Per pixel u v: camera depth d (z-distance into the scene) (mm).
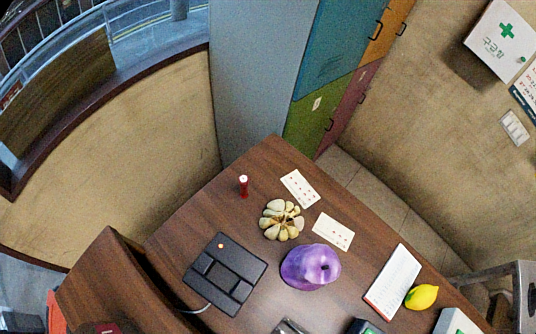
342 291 388
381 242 455
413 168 1437
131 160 675
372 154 1624
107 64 414
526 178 771
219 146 1160
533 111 532
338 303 376
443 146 1145
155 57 497
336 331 350
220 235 348
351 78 822
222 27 495
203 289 291
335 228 443
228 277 339
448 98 916
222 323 314
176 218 374
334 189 486
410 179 1524
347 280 400
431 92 968
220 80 708
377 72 1111
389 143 1441
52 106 295
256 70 566
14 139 178
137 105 542
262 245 394
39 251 346
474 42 518
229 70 636
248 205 422
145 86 518
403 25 780
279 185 458
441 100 956
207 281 299
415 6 648
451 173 1221
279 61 493
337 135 1589
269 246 396
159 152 801
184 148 940
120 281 195
